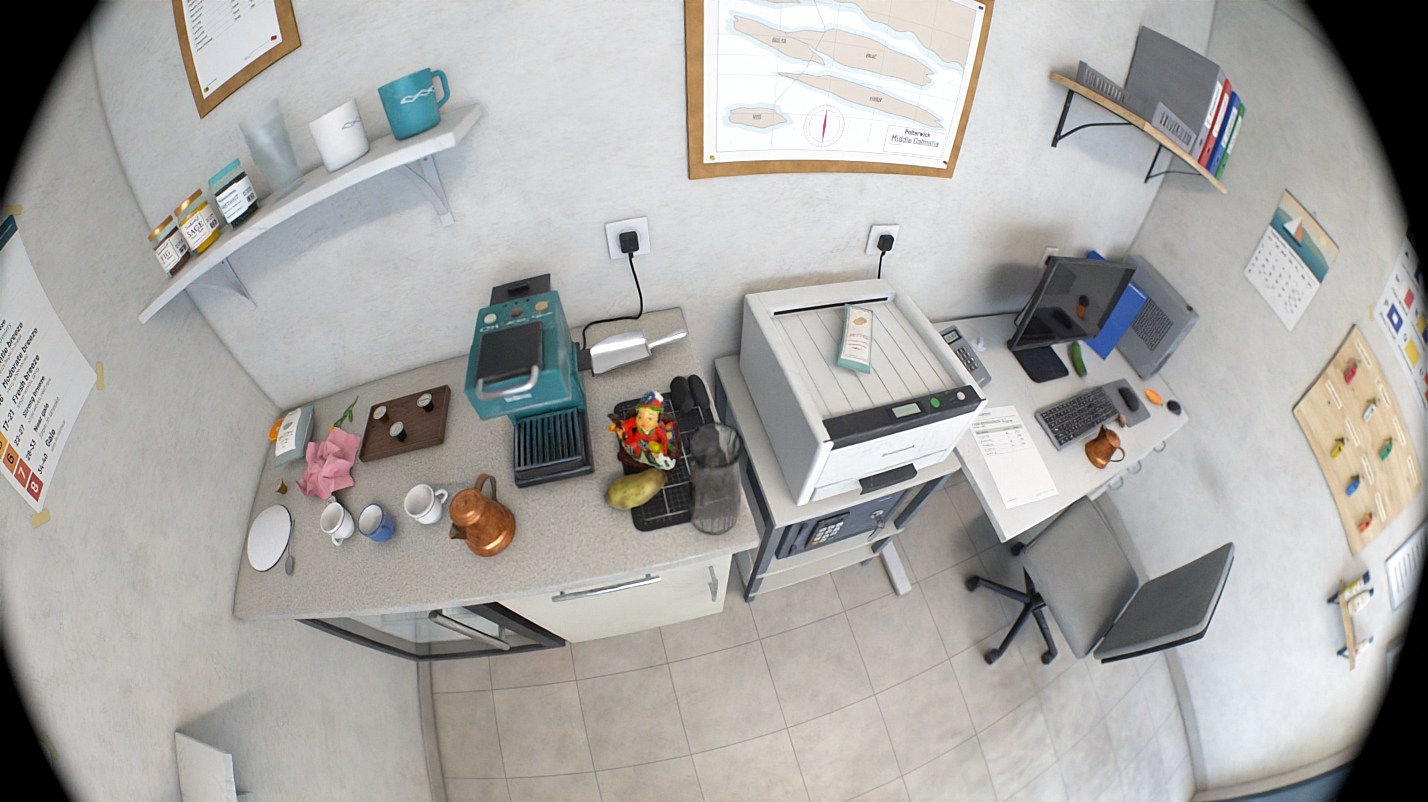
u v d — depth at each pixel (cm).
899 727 115.3
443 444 76.8
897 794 100.5
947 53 57.1
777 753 113.6
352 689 81.6
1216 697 66.8
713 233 85.9
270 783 37.0
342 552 61.8
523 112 56.0
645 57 54.0
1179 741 76.2
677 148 69.0
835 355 84.6
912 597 143.6
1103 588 93.8
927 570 149.5
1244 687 52.1
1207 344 87.8
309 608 54.3
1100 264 81.1
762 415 97.9
